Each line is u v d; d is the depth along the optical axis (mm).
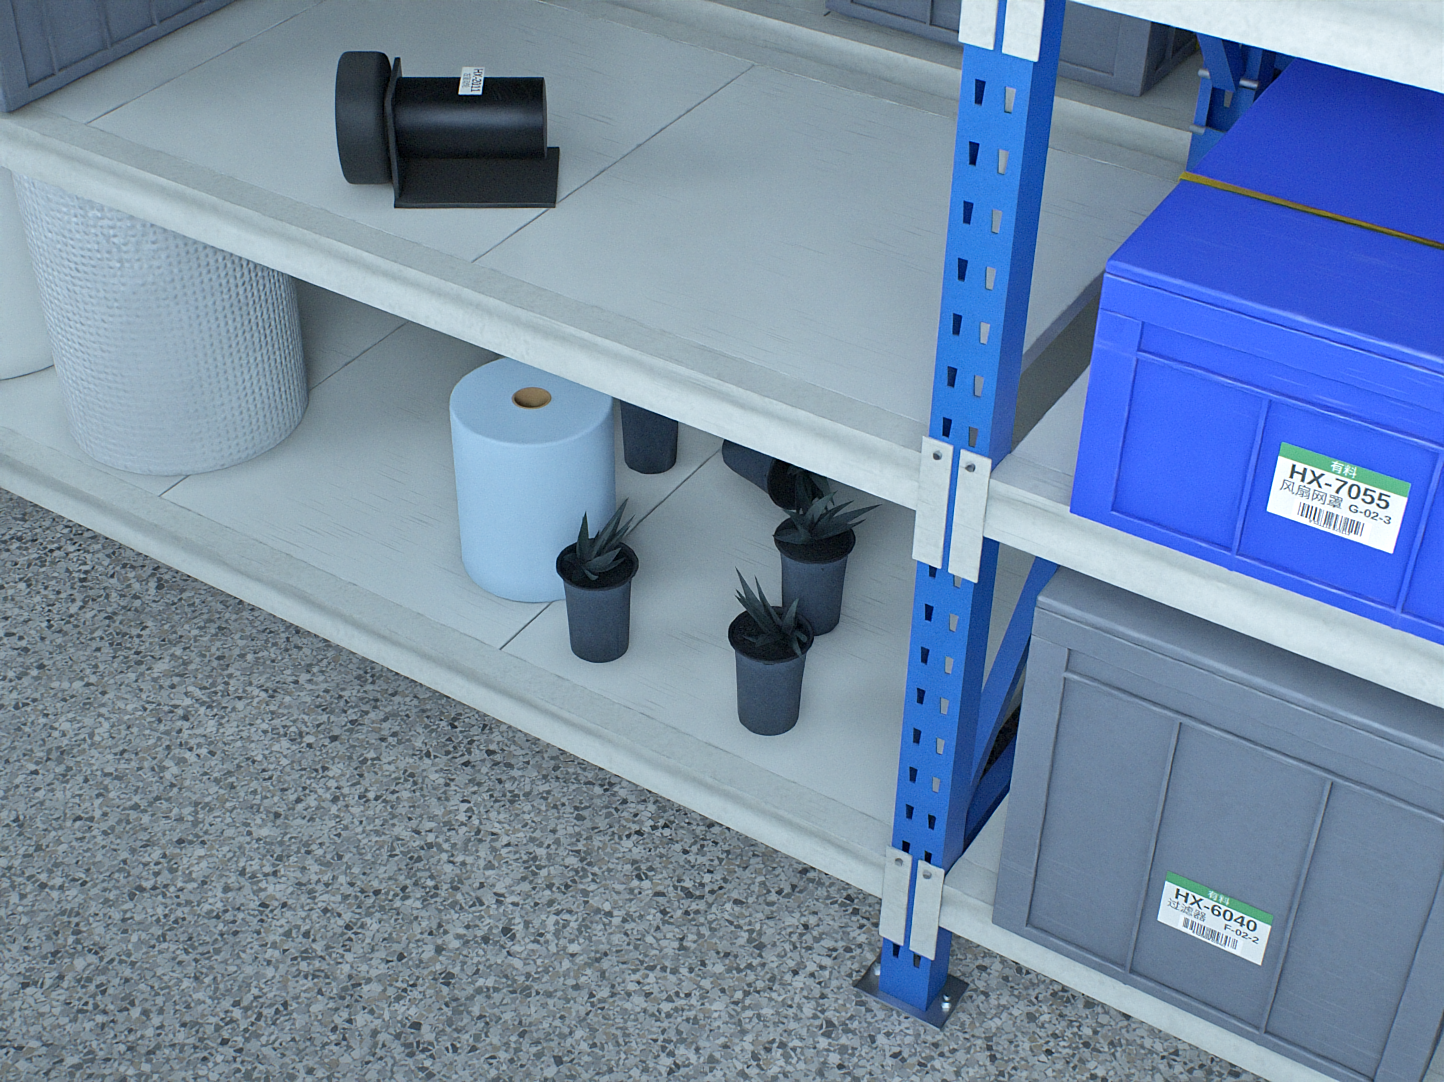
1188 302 1493
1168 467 1589
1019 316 1641
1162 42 2255
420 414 2626
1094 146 2166
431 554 2403
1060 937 1928
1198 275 1494
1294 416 1505
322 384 2677
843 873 2086
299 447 2567
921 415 1777
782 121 2205
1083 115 2251
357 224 2022
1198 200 1581
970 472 1703
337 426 2603
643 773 2184
